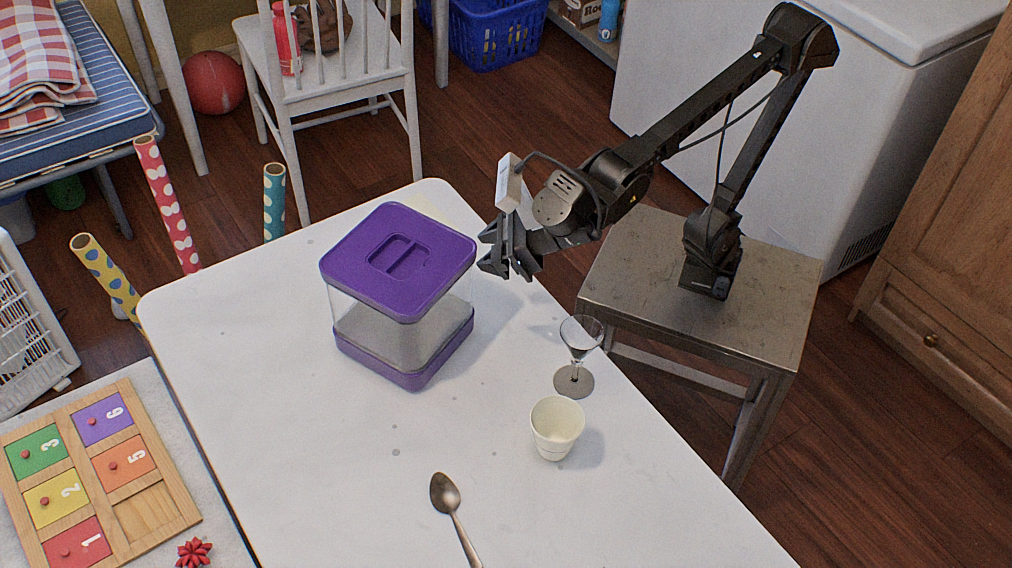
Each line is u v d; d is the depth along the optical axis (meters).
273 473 1.236
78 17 2.550
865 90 2.010
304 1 3.147
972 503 2.060
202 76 2.782
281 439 1.273
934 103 2.080
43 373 2.166
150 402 1.355
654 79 2.647
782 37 1.267
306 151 2.836
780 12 1.294
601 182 1.176
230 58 2.858
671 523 1.206
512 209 1.121
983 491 2.083
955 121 1.878
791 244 2.430
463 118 2.981
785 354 1.569
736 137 2.444
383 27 2.527
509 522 1.198
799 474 2.097
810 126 2.196
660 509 1.219
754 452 1.758
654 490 1.239
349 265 1.243
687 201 2.739
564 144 2.907
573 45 3.306
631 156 1.171
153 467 1.269
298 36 2.288
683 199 2.744
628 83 2.765
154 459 1.278
